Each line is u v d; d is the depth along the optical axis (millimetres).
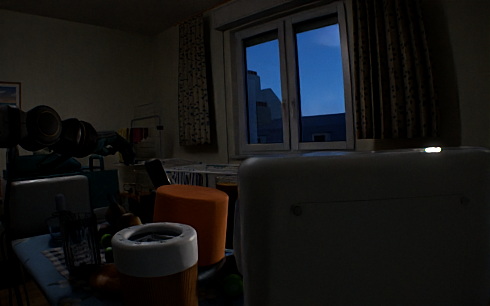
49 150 2778
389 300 188
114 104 3383
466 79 1669
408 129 1812
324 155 200
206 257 465
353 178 188
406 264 186
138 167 3631
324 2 2294
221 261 448
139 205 568
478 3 1570
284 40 2592
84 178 856
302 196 193
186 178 2384
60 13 2697
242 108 2933
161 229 392
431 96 1702
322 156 198
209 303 391
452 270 182
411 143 1931
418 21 1714
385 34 1863
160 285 312
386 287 188
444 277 182
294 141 2589
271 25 2657
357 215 189
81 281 444
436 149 211
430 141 1847
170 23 3374
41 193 751
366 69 1947
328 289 193
